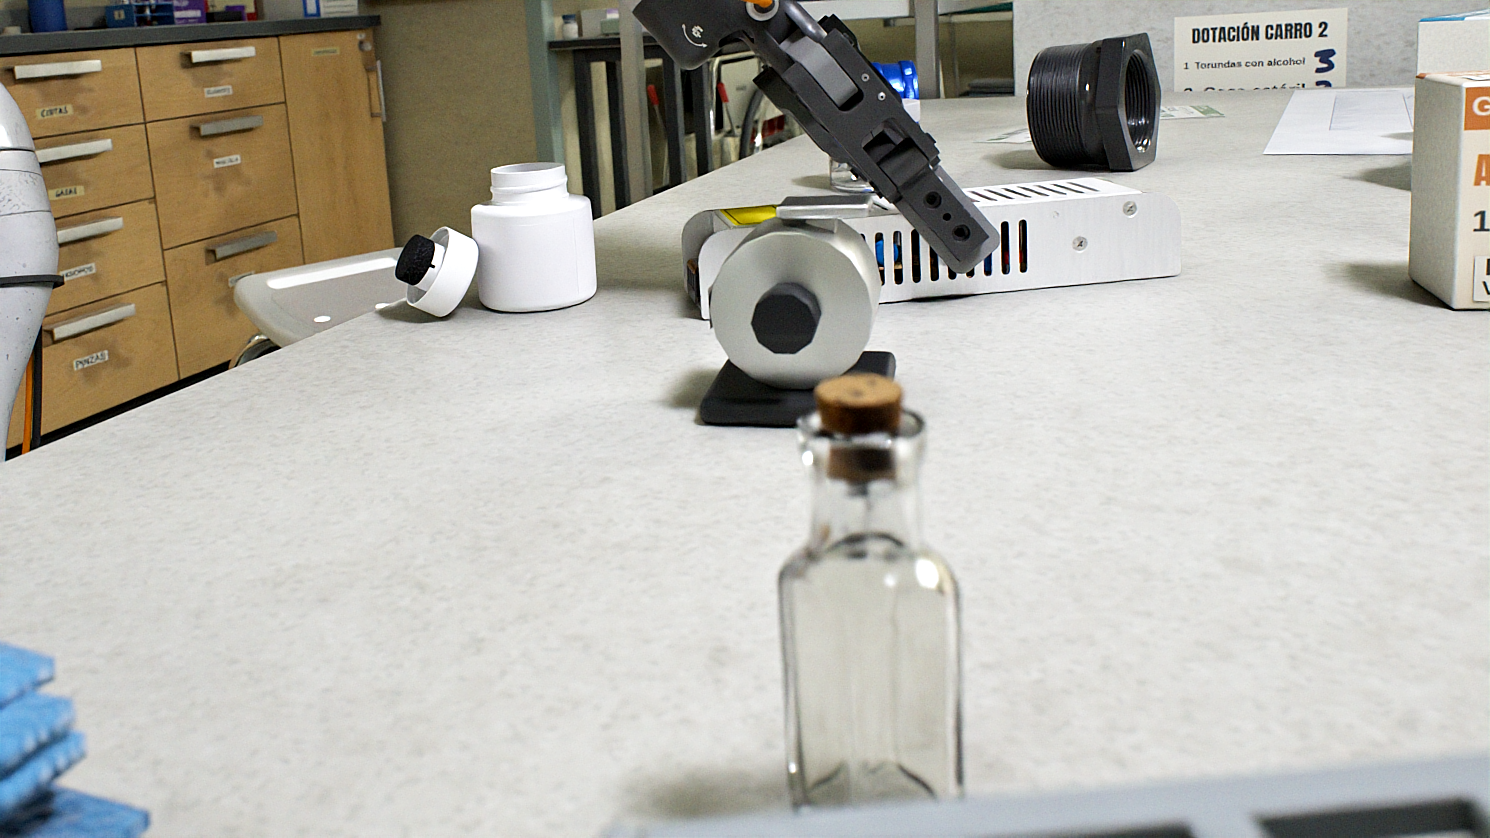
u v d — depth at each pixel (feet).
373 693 0.704
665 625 0.758
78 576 0.888
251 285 5.889
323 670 0.733
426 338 1.488
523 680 0.707
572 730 0.654
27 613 0.835
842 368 1.094
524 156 10.611
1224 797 0.285
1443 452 0.935
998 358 1.248
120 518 0.991
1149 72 2.450
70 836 0.494
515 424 1.151
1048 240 1.504
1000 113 3.569
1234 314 1.345
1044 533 0.847
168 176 8.788
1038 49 4.134
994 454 0.995
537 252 1.558
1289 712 0.625
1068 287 1.513
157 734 0.678
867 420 0.510
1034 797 0.289
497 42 10.528
